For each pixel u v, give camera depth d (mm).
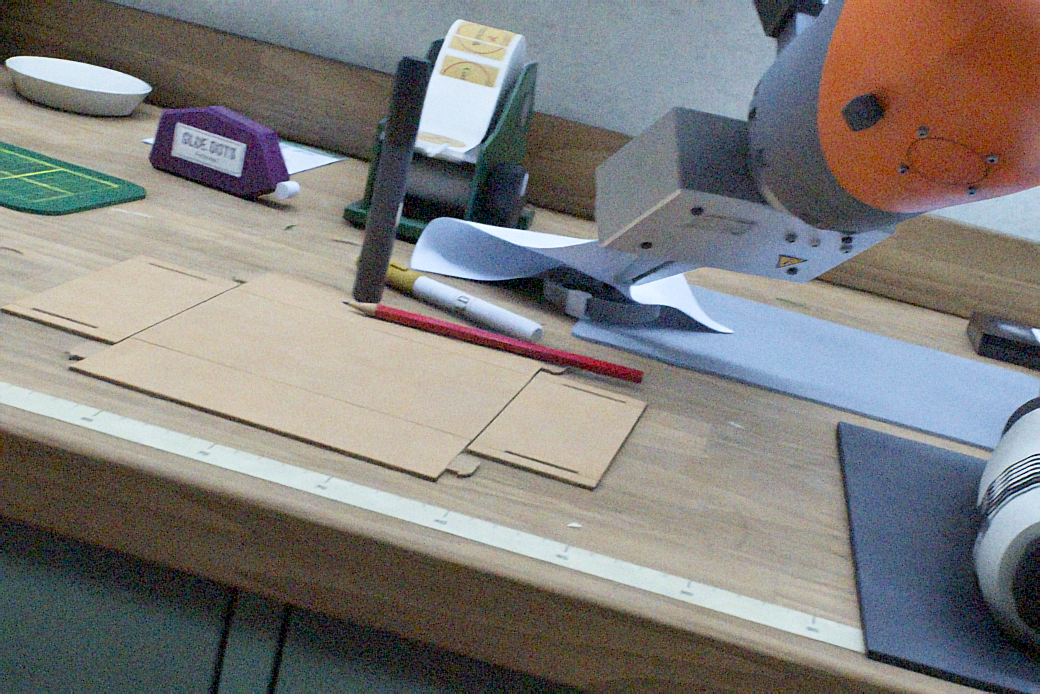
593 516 724
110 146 1208
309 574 663
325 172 1295
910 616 687
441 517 683
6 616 731
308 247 1059
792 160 807
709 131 869
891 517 802
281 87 1377
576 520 715
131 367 763
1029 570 648
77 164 1131
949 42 690
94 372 745
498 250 1123
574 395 878
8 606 730
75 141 1197
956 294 1317
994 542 671
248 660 716
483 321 966
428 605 657
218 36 1377
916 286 1321
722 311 1142
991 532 674
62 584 723
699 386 959
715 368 995
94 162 1148
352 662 707
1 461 676
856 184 786
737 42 1326
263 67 1376
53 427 680
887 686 632
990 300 1313
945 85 700
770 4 883
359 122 1372
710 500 778
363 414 774
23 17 1404
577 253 1020
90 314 822
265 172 1133
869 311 1265
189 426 716
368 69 1367
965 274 1312
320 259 1037
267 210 1130
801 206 825
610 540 702
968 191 748
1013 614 670
